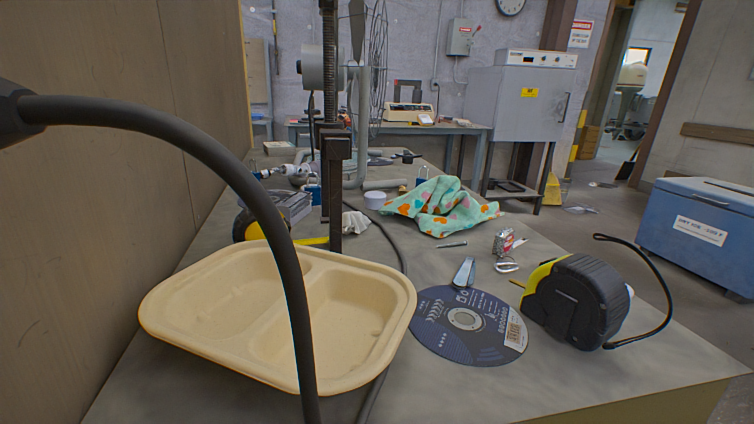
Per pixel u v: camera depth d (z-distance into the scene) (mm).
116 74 305
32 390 197
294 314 113
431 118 2933
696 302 2078
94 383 255
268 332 280
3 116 73
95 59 274
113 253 288
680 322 1889
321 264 374
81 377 240
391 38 3055
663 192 2453
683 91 3812
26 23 204
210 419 237
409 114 2876
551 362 300
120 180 304
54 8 229
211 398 253
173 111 444
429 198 586
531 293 347
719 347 1715
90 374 250
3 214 183
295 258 107
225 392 258
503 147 3720
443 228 526
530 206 3623
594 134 6028
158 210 383
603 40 3513
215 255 368
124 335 300
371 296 355
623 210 3631
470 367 291
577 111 3765
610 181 4774
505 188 3350
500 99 2789
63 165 231
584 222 3253
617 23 5663
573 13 3094
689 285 2260
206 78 618
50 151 220
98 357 261
